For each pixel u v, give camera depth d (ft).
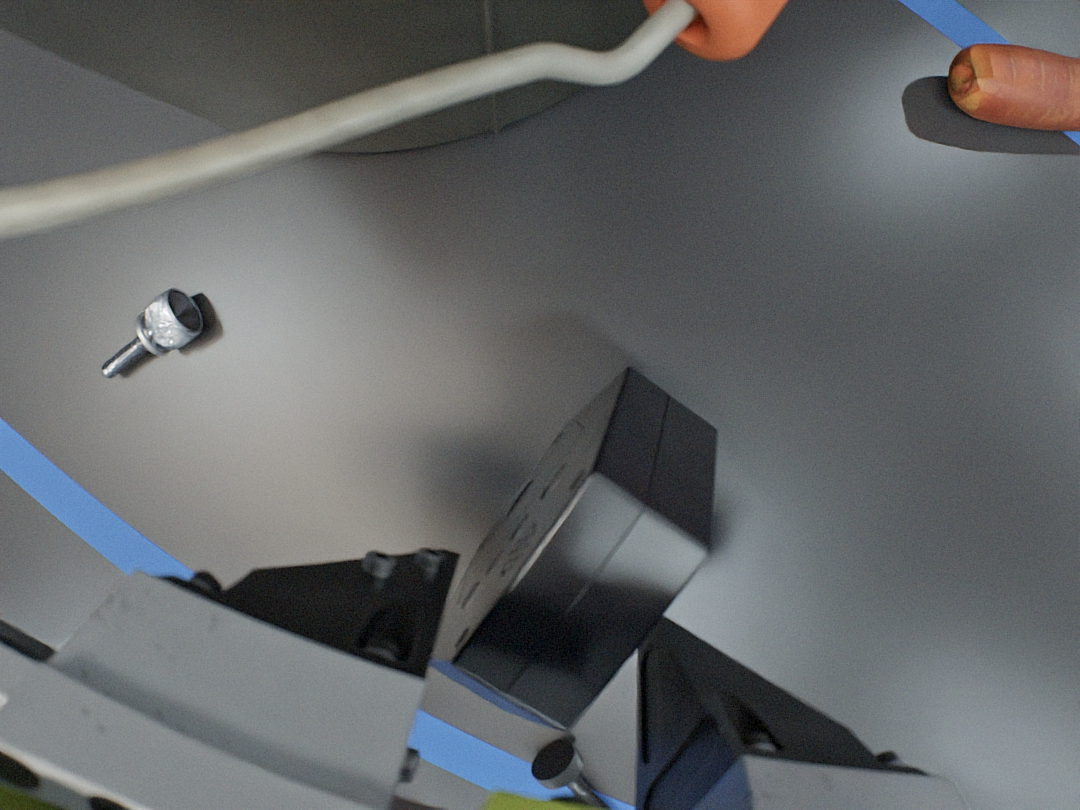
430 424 0.626
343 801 0.179
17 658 0.203
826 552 0.637
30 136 0.604
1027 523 0.639
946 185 0.617
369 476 0.628
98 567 0.632
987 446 0.633
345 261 0.617
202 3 0.226
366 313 0.620
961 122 0.613
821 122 0.613
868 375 0.628
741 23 0.277
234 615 0.240
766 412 0.628
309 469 0.628
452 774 0.647
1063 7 0.606
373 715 0.220
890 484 0.634
